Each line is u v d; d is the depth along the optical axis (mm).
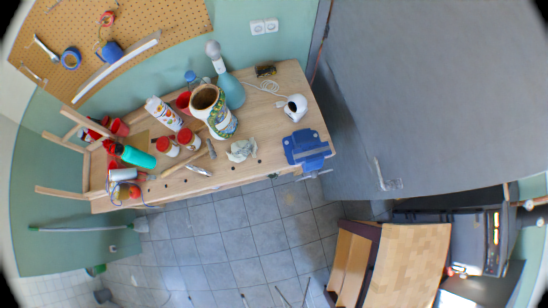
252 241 1407
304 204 1496
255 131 752
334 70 769
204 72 786
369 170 679
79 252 530
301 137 666
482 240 371
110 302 995
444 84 236
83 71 351
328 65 812
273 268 1340
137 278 1215
